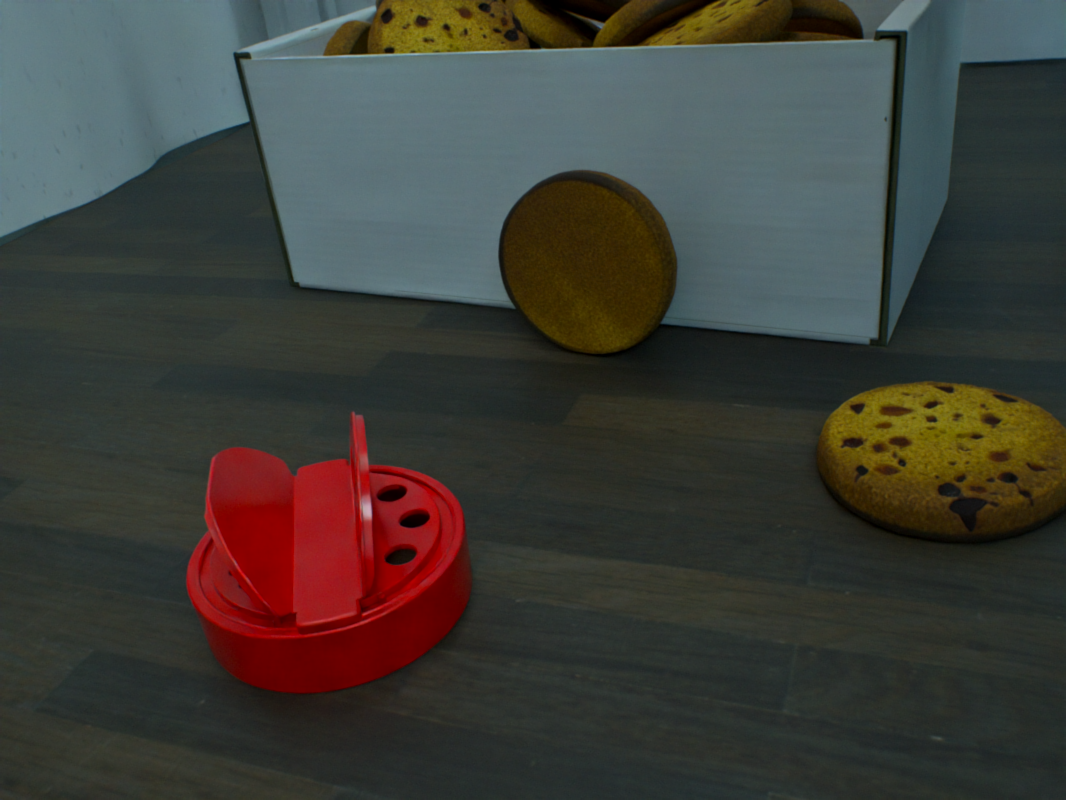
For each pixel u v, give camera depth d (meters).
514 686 0.216
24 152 0.569
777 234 0.326
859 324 0.328
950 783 0.182
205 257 0.490
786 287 0.334
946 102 0.386
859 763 0.189
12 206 0.567
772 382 0.317
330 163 0.397
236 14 0.736
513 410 0.321
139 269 0.486
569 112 0.339
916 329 0.337
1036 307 0.340
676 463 0.284
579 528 0.263
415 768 0.200
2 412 0.365
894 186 0.302
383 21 0.383
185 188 0.607
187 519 0.289
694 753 0.195
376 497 0.254
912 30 0.287
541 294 0.347
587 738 0.201
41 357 0.405
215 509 0.219
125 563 0.273
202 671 0.232
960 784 0.182
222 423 0.337
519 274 0.348
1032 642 0.210
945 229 0.410
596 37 0.391
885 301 0.320
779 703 0.203
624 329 0.336
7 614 0.260
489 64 0.344
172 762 0.209
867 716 0.198
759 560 0.243
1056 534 0.238
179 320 0.422
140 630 0.248
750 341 0.344
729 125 0.316
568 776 0.194
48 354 0.407
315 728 0.213
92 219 0.572
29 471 0.324
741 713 0.202
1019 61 0.687
